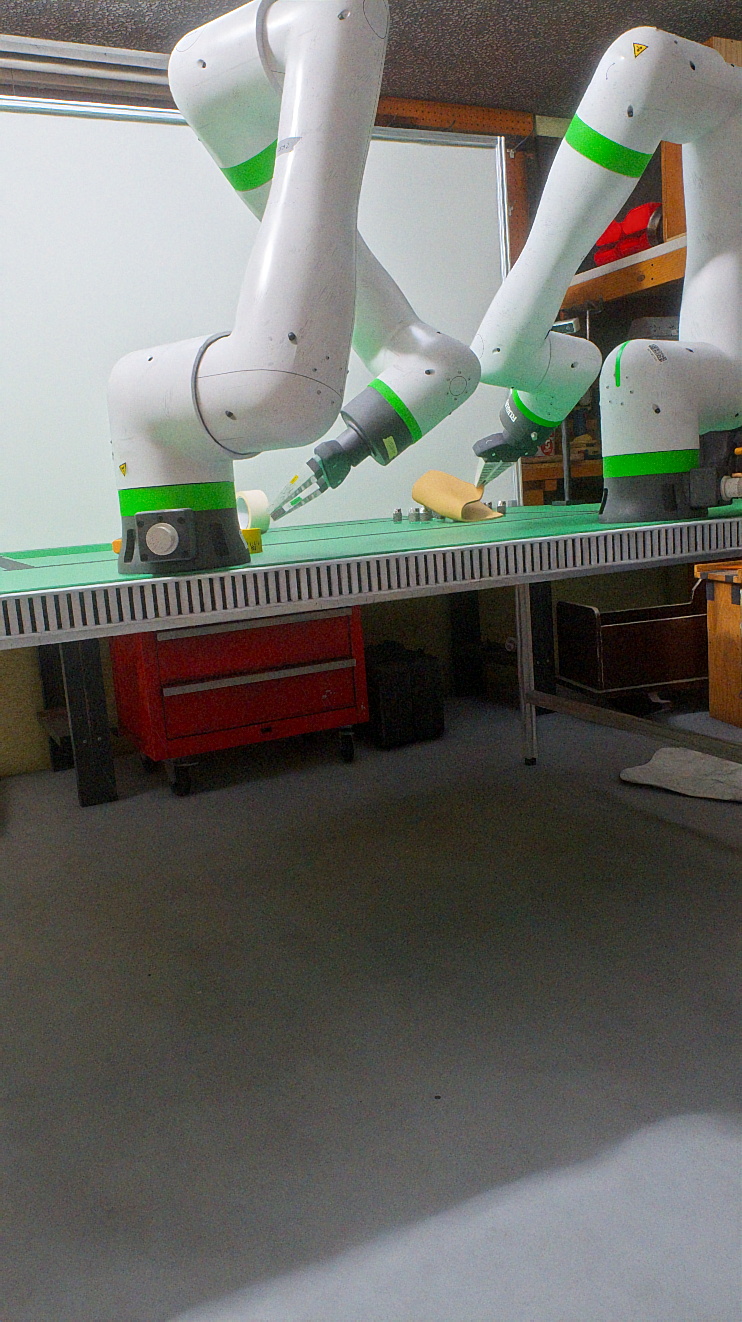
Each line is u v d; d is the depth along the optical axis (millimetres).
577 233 1467
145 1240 1119
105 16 2771
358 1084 1383
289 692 2913
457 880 2068
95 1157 1270
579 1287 1008
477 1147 1232
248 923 1937
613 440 1426
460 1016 1539
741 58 3033
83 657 2739
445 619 3849
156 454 1107
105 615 1045
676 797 2482
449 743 3170
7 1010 1668
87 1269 1083
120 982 1736
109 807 2767
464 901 1961
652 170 3492
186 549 1083
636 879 2003
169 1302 1029
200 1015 1602
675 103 1352
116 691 3086
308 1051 1474
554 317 1580
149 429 1099
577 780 2683
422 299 2593
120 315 2288
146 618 1069
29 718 3201
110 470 2318
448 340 1376
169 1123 1328
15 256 2182
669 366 1378
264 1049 1489
